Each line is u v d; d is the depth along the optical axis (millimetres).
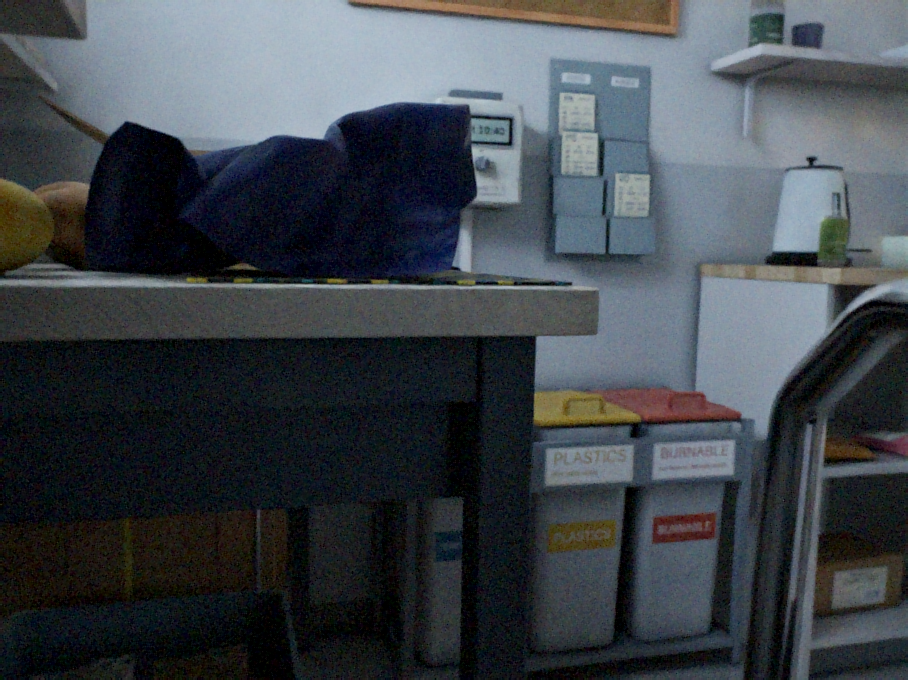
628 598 1813
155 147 480
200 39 1708
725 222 2075
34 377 433
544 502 1679
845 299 2154
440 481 541
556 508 1685
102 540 1278
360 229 520
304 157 473
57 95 1650
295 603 1810
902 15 2147
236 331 433
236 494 507
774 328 1789
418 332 459
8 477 472
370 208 524
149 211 525
